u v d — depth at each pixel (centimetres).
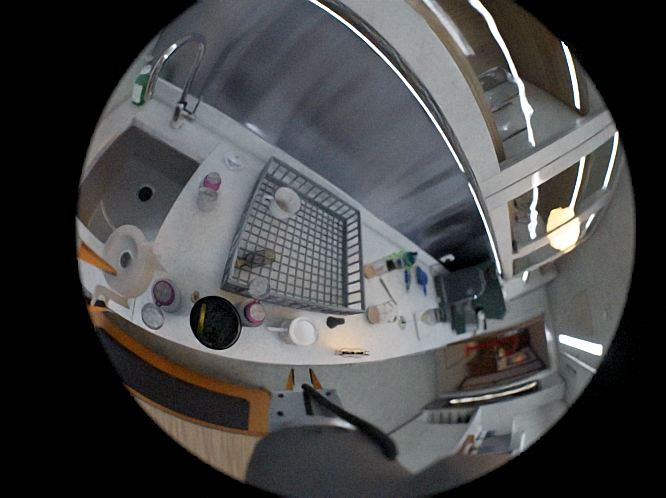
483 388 175.7
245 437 21.1
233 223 43.5
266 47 28.6
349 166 64.2
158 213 38.0
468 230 98.6
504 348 464.3
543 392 77.1
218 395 52.5
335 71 37.2
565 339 93.7
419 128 51.4
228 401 52.9
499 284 113.0
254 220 47.9
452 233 100.9
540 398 74.5
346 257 69.0
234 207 45.3
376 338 64.4
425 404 192.5
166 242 27.6
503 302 104.8
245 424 49.5
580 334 59.3
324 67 36.0
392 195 76.3
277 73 35.7
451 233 100.8
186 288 28.2
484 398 160.0
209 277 33.5
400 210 84.2
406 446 86.2
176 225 30.7
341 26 26.4
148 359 35.3
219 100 38.2
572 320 82.5
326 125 50.9
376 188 73.1
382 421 132.7
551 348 129.1
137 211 31.2
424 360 240.1
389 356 64.7
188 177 45.3
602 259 38.2
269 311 41.4
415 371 212.6
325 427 7.2
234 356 29.4
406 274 100.0
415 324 88.6
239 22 19.4
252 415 61.3
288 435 6.2
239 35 23.0
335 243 70.8
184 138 36.7
